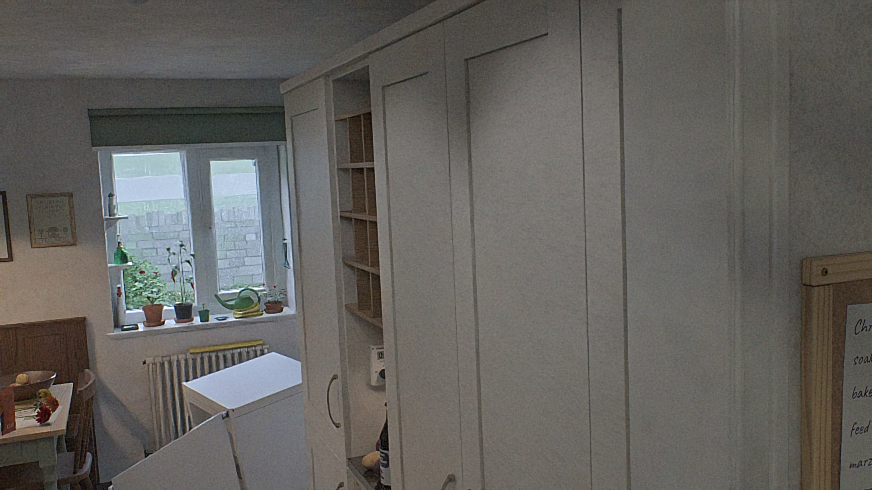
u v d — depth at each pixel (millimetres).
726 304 683
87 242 4692
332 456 2723
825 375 726
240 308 5188
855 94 735
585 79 1124
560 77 1185
